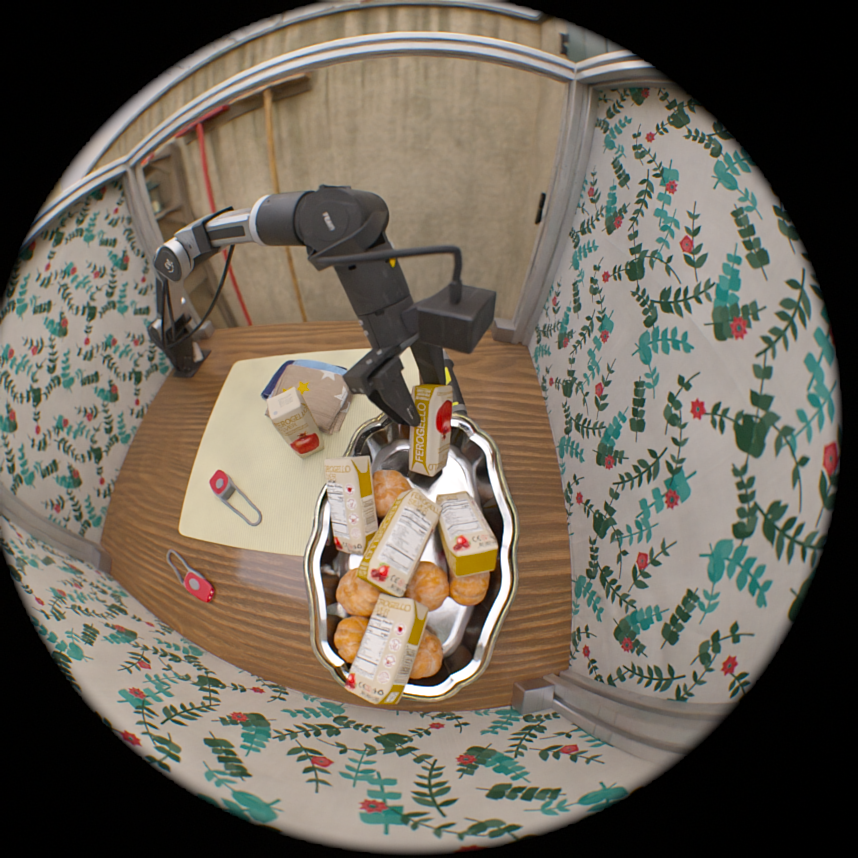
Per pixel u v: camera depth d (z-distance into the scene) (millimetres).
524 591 262
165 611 201
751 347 59
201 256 220
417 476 341
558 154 200
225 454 353
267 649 209
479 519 241
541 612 244
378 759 83
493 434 386
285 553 281
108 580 172
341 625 208
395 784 52
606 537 220
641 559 158
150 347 389
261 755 50
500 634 233
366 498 260
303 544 289
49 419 122
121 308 273
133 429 362
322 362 419
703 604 70
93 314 200
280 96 297
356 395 419
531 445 376
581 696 117
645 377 185
